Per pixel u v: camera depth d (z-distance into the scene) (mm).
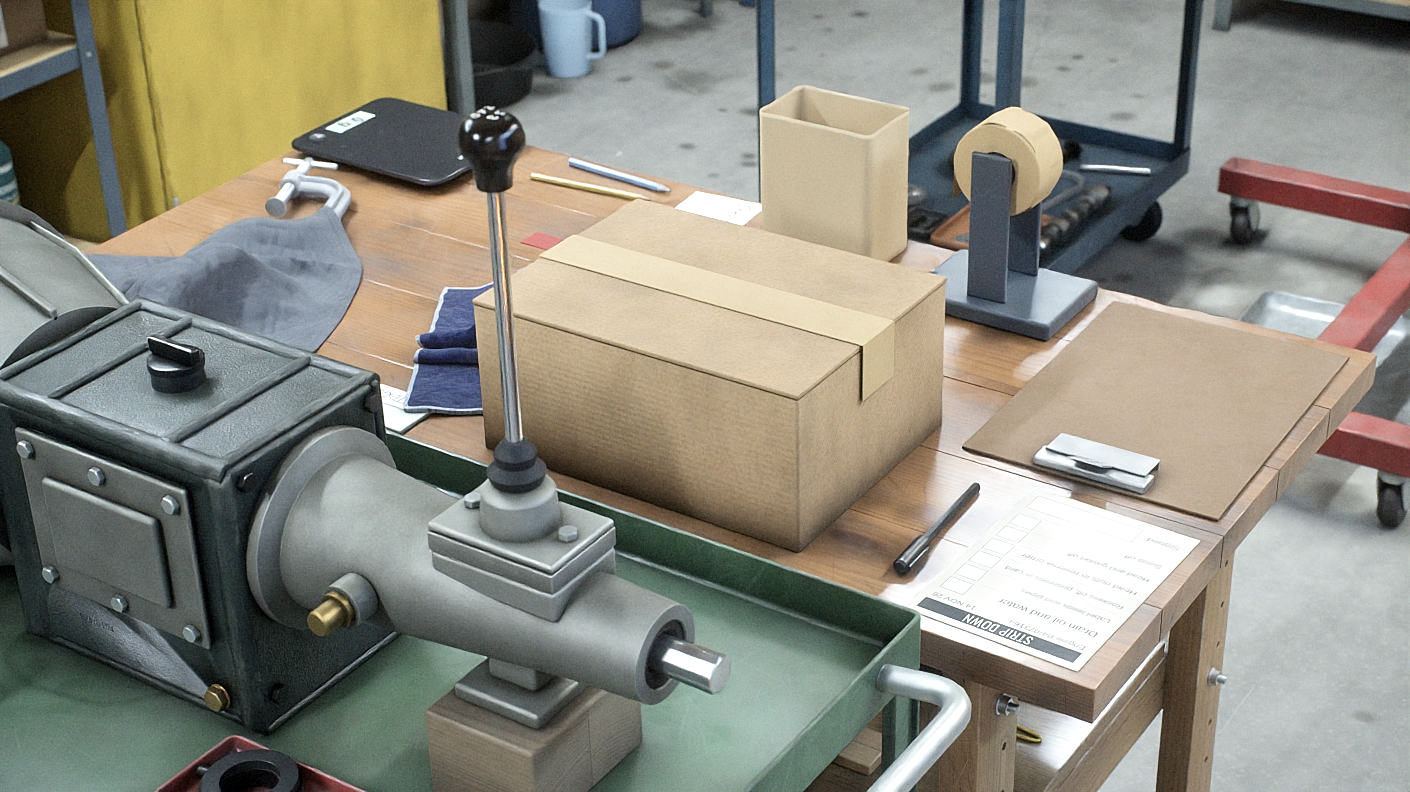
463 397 2014
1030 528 1807
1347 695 2850
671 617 1397
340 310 2179
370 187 2440
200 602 1523
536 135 4536
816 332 1802
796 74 4795
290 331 2144
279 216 2363
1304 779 2708
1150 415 1957
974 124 4161
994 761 1782
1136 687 2156
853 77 4770
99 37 3773
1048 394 1994
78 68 3839
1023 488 1863
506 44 4844
